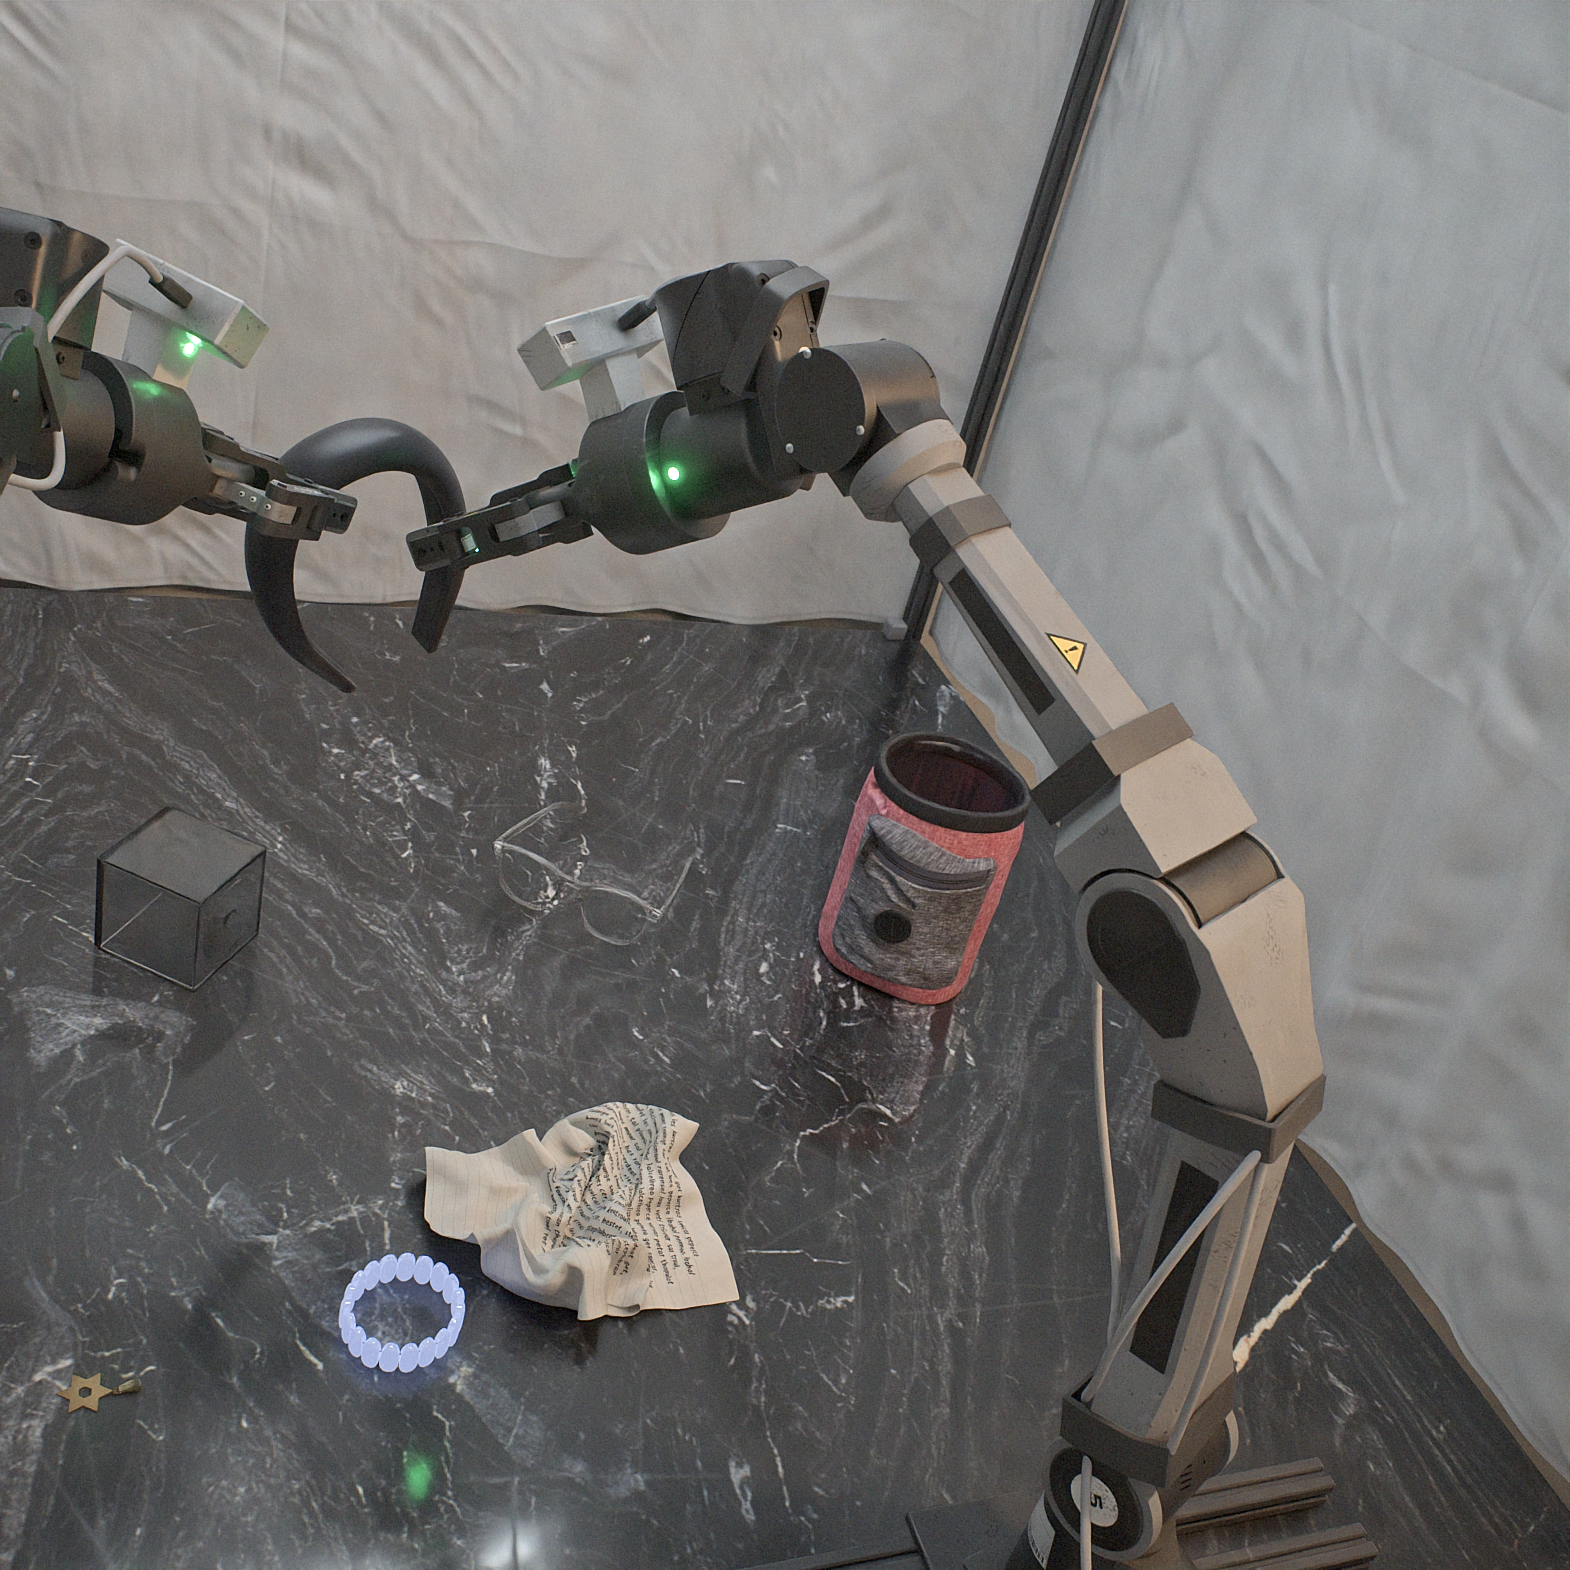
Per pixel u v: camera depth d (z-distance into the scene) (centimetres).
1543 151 111.8
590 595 171.6
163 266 80.9
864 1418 99.6
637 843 141.6
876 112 152.2
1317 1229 122.8
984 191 161.8
